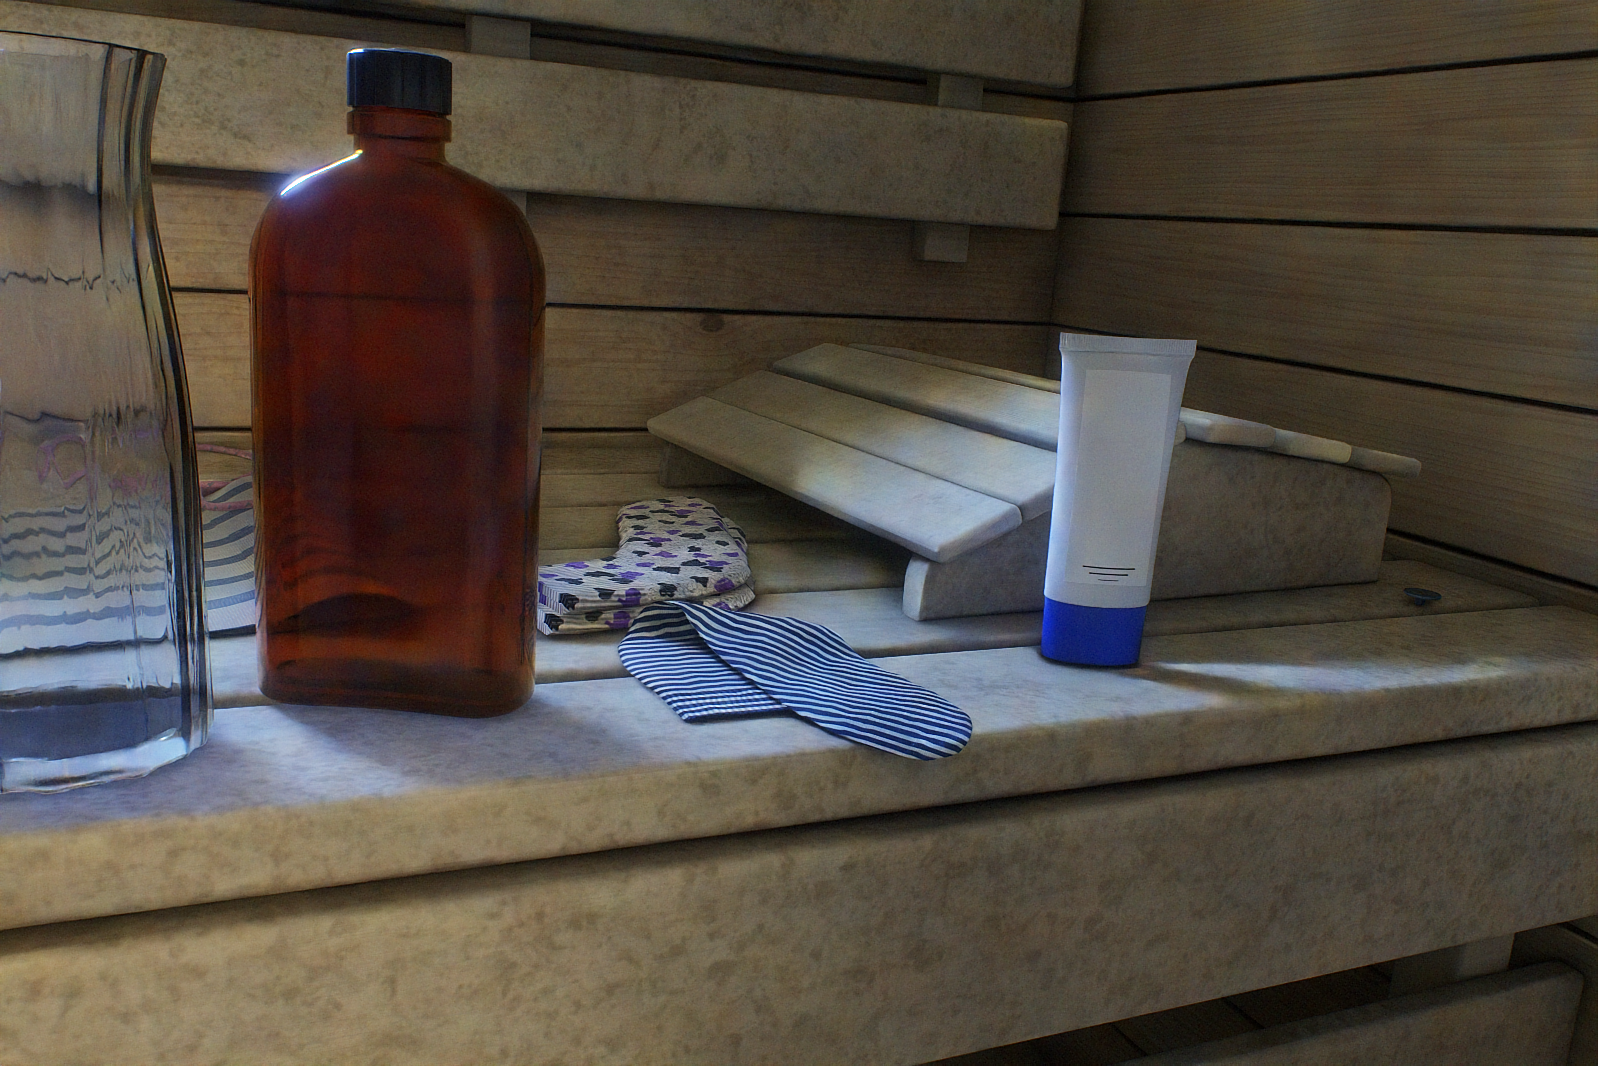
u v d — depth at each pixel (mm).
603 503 815
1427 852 576
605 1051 432
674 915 430
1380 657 600
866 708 481
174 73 806
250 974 378
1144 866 510
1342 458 682
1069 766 494
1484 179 766
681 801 431
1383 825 561
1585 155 711
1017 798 498
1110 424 535
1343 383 863
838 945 460
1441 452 798
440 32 902
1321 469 699
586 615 553
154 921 375
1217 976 541
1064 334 536
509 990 413
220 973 375
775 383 868
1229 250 952
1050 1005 507
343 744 427
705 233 1009
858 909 460
